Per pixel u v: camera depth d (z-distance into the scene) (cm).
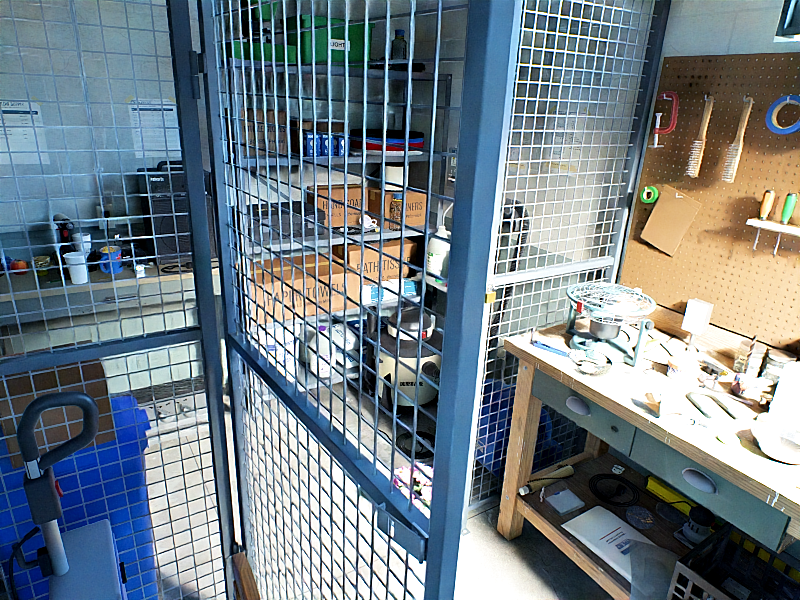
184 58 119.7
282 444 282.4
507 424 240.3
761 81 171.7
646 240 213.0
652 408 156.0
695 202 193.3
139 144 269.8
